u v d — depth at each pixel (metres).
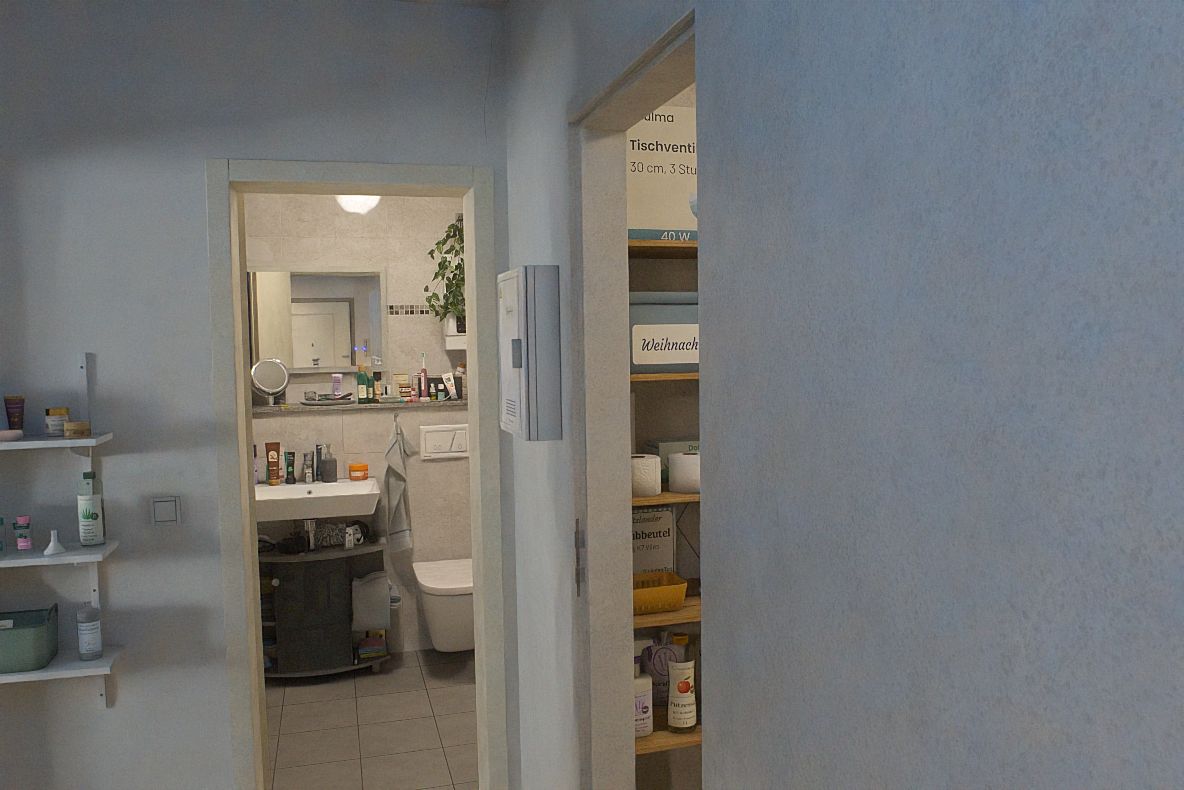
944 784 0.607
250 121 2.546
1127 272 0.431
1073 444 0.473
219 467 2.559
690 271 2.733
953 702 0.595
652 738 2.429
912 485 0.644
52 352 2.435
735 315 1.034
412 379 4.543
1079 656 0.471
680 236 2.411
